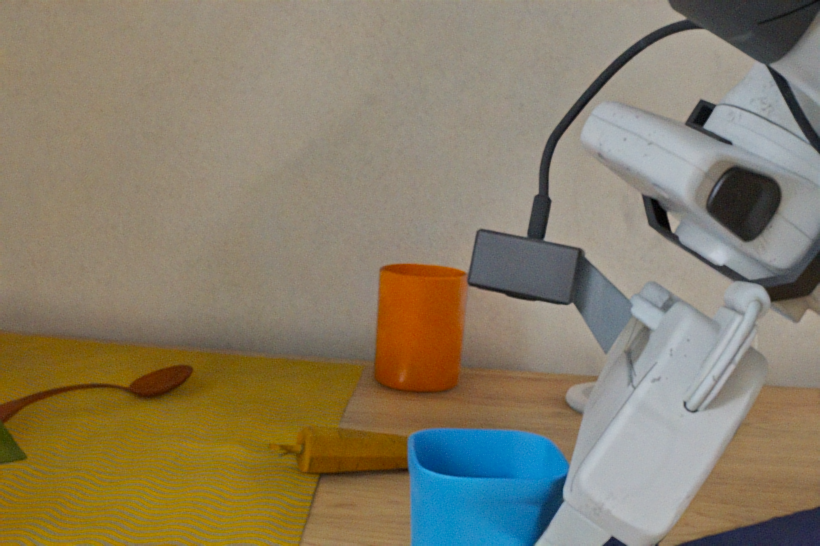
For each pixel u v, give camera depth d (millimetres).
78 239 976
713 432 295
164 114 952
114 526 533
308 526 562
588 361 976
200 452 668
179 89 948
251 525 553
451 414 804
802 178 330
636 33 922
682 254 955
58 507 550
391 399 836
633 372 376
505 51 930
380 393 853
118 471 615
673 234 380
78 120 956
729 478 678
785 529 576
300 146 953
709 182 312
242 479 624
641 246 956
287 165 956
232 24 936
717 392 289
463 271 894
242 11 933
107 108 953
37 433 673
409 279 846
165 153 959
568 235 957
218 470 636
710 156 309
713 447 294
